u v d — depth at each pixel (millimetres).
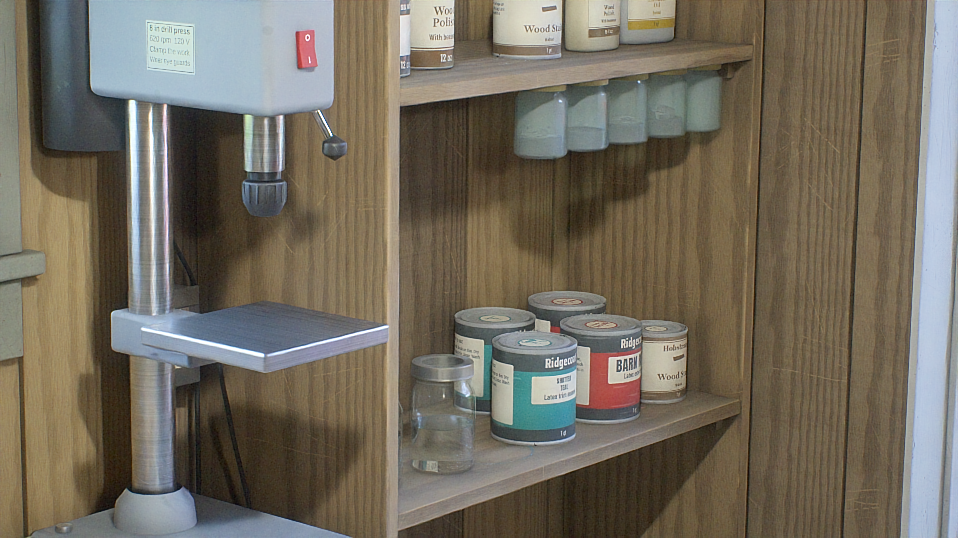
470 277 3089
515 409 2846
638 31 2971
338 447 2576
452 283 3060
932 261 2972
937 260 2982
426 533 3089
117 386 2617
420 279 3008
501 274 3140
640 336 2971
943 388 3044
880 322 3005
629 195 3161
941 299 3006
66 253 2531
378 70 2455
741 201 3044
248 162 2273
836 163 3012
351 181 2504
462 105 3026
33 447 2532
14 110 2422
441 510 2621
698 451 3149
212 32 2237
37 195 2488
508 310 3058
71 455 2577
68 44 2375
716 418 3049
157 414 2428
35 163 2480
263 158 2266
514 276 3163
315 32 2240
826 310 3055
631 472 3229
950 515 3084
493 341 2875
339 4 2477
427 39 2637
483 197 3087
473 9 3018
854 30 2966
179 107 2633
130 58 2318
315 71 2248
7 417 2499
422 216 2994
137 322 2401
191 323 2324
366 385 2534
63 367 2550
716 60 2933
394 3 2439
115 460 2630
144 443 2434
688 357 3137
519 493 3240
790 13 3024
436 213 3015
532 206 3173
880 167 2971
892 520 3037
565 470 2799
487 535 3195
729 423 3109
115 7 2322
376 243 2493
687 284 3120
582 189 3212
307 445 2608
